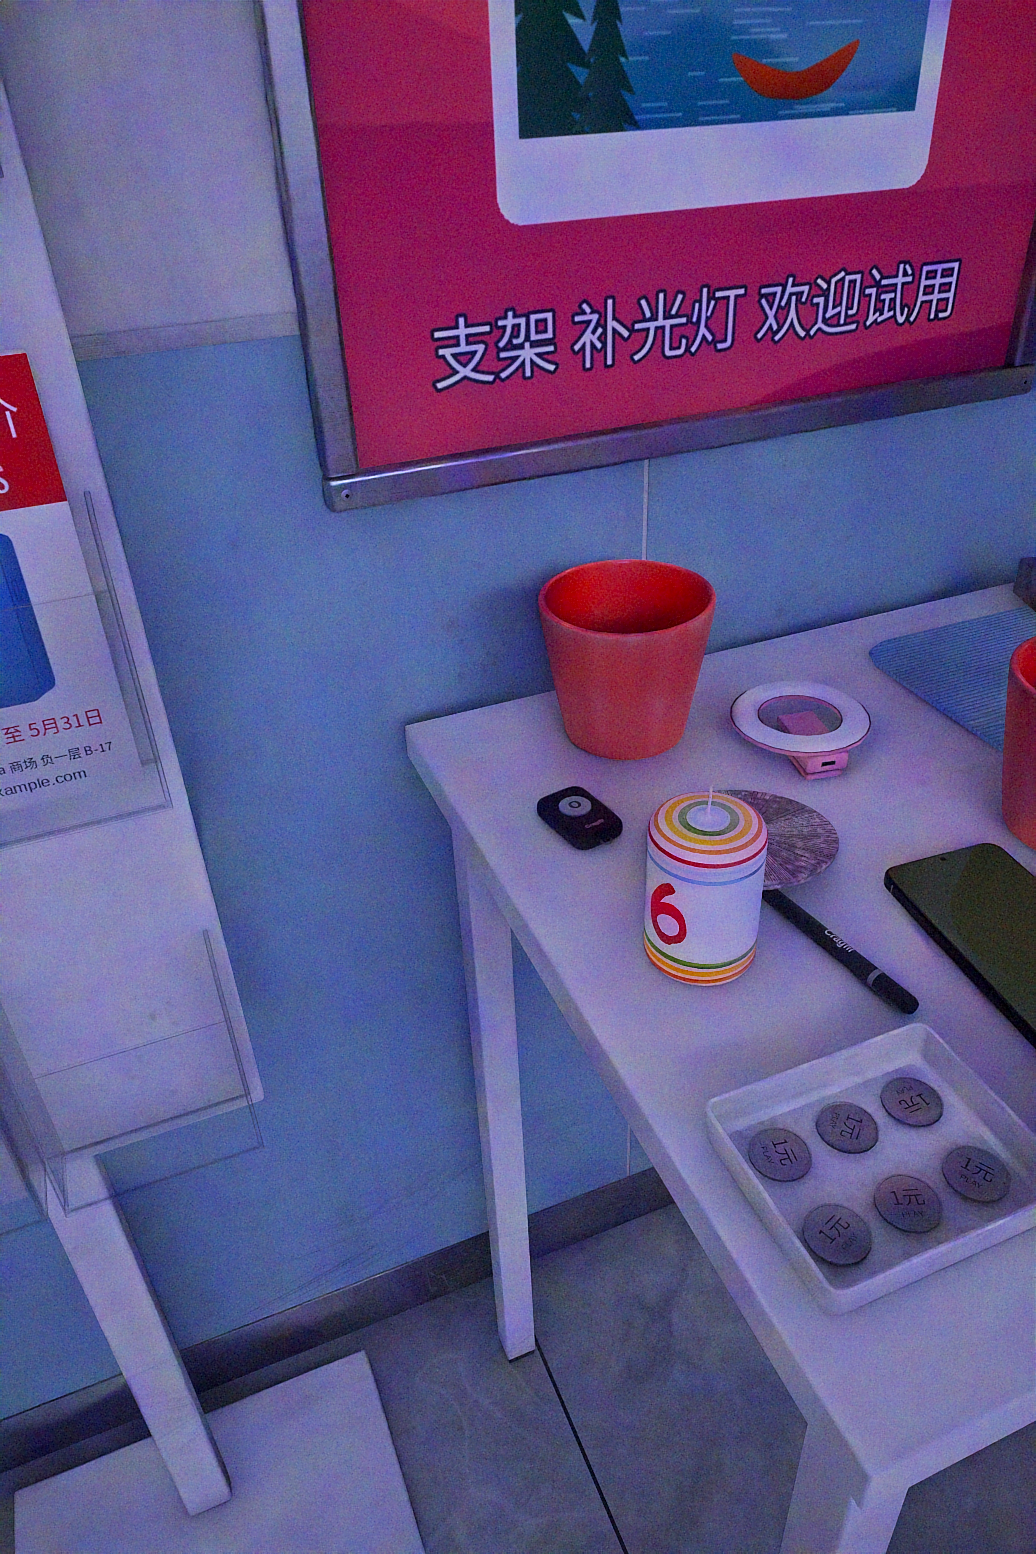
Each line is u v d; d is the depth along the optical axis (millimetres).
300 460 659
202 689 711
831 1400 359
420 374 655
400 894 864
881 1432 351
